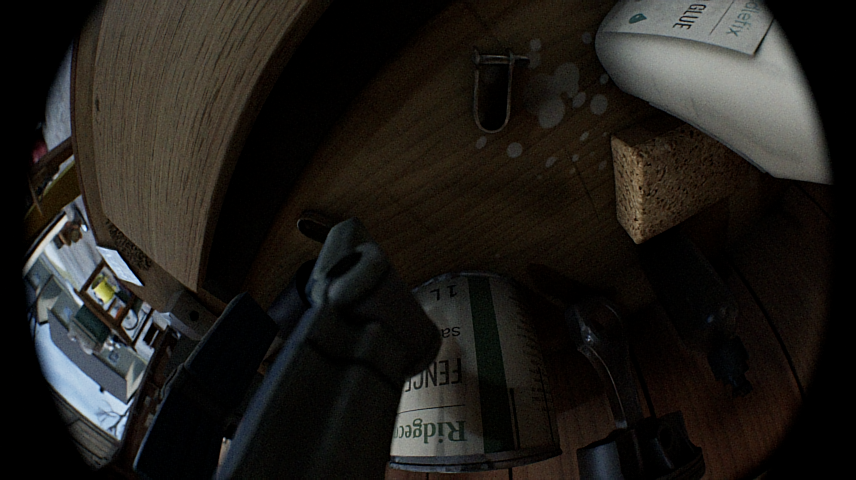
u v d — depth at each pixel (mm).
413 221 144
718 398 104
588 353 157
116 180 85
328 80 89
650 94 62
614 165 111
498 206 137
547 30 75
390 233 150
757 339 94
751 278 123
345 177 125
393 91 97
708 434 92
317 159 117
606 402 197
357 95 97
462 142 113
